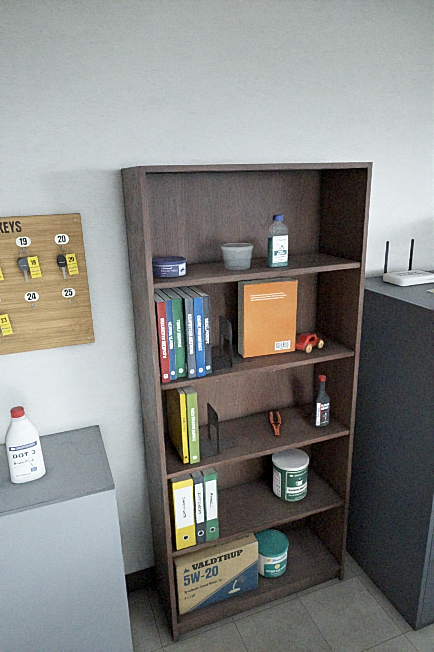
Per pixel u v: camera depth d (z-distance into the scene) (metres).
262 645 1.825
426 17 1.825
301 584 2.050
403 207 2.036
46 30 1.395
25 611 1.431
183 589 1.834
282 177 1.769
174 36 1.523
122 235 1.640
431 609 1.862
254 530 1.844
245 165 1.413
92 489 1.421
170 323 1.507
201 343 1.553
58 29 1.405
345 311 1.797
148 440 1.783
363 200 1.612
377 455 1.943
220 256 1.768
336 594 2.038
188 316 1.509
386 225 2.030
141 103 1.544
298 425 1.924
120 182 1.589
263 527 1.857
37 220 1.512
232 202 1.726
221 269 1.611
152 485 1.836
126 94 1.520
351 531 2.208
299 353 1.767
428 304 1.621
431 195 2.072
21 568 1.385
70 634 1.514
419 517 1.751
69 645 1.525
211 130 1.649
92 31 1.437
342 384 1.881
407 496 1.799
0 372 1.621
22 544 1.365
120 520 1.961
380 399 1.876
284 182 1.778
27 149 1.463
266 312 1.707
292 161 1.791
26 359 1.640
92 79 1.473
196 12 1.527
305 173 1.798
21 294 1.557
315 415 1.889
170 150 1.618
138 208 1.384
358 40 1.752
